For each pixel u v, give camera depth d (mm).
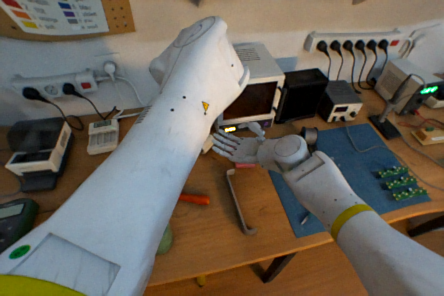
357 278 1231
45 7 596
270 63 735
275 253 586
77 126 846
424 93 859
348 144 829
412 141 855
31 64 701
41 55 688
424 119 907
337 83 912
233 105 853
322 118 915
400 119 933
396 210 668
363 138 851
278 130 865
